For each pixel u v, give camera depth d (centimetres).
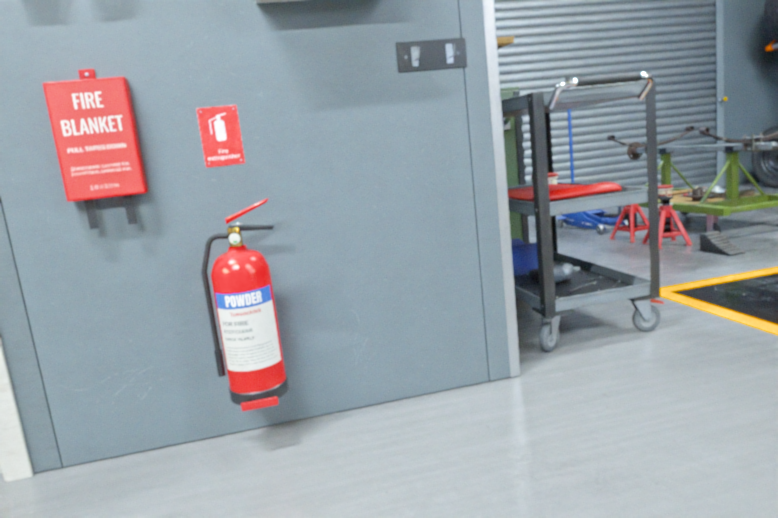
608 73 521.2
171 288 151.7
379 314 165.7
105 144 138.8
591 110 522.9
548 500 117.3
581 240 383.0
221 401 159.3
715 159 560.5
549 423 148.1
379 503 122.5
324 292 161.1
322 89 152.5
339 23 150.8
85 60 139.1
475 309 172.1
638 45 523.7
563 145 522.1
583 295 192.3
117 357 151.4
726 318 209.1
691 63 537.3
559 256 262.2
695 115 547.9
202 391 157.7
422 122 159.8
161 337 153.1
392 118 157.8
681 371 169.8
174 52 143.1
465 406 162.8
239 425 161.5
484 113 163.4
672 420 142.9
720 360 174.4
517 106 189.8
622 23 515.8
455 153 163.3
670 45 529.7
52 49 137.2
